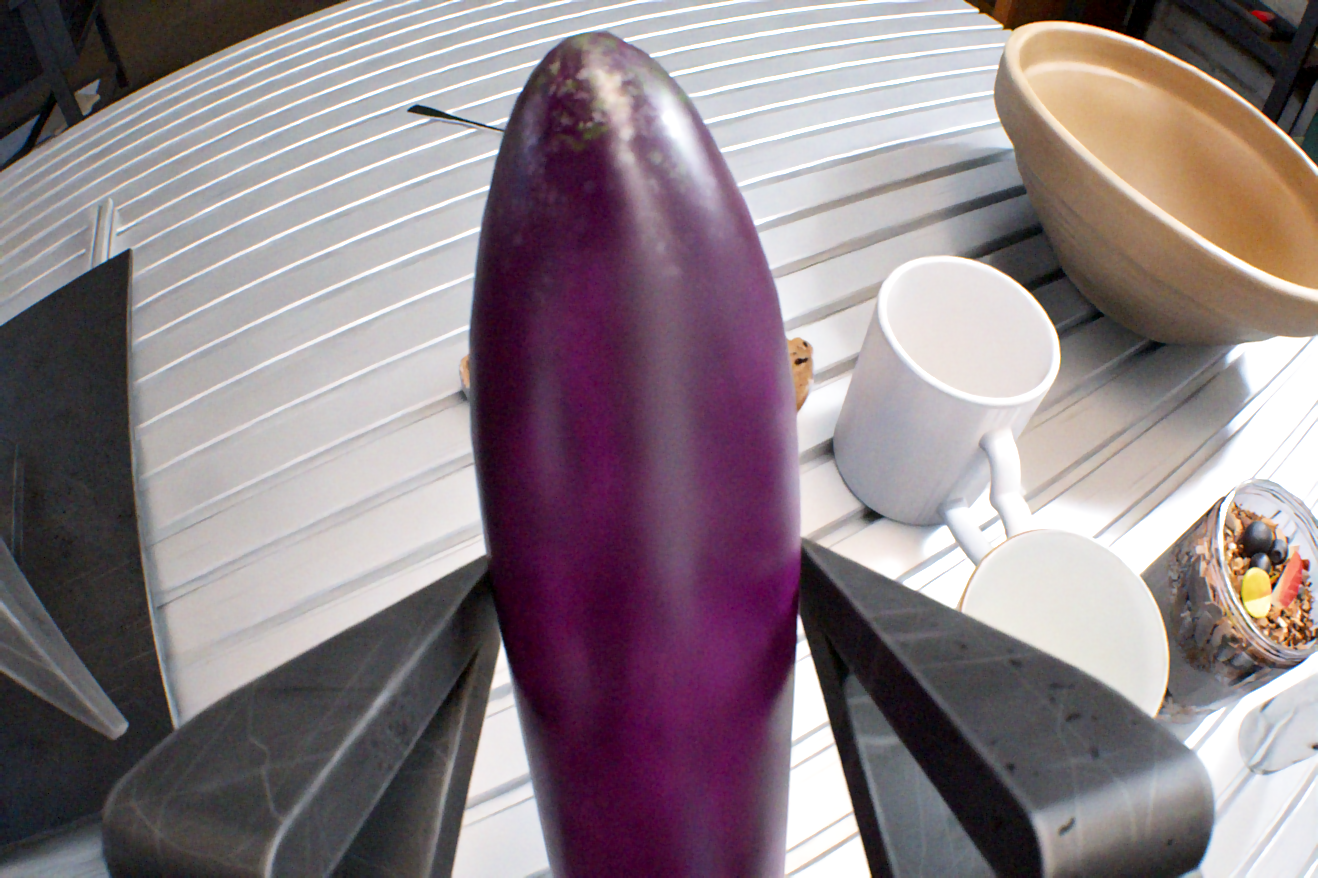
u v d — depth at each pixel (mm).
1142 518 355
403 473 364
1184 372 412
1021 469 370
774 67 582
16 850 237
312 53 621
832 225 467
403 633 89
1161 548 344
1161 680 208
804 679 312
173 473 372
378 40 629
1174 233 297
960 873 80
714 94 559
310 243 458
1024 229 478
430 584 104
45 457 334
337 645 84
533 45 607
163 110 587
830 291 434
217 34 2564
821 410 387
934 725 70
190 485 358
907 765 92
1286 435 387
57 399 357
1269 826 265
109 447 339
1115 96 456
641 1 658
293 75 597
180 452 369
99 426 346
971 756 61
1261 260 408
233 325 420
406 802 89
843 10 661
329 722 68
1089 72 448
